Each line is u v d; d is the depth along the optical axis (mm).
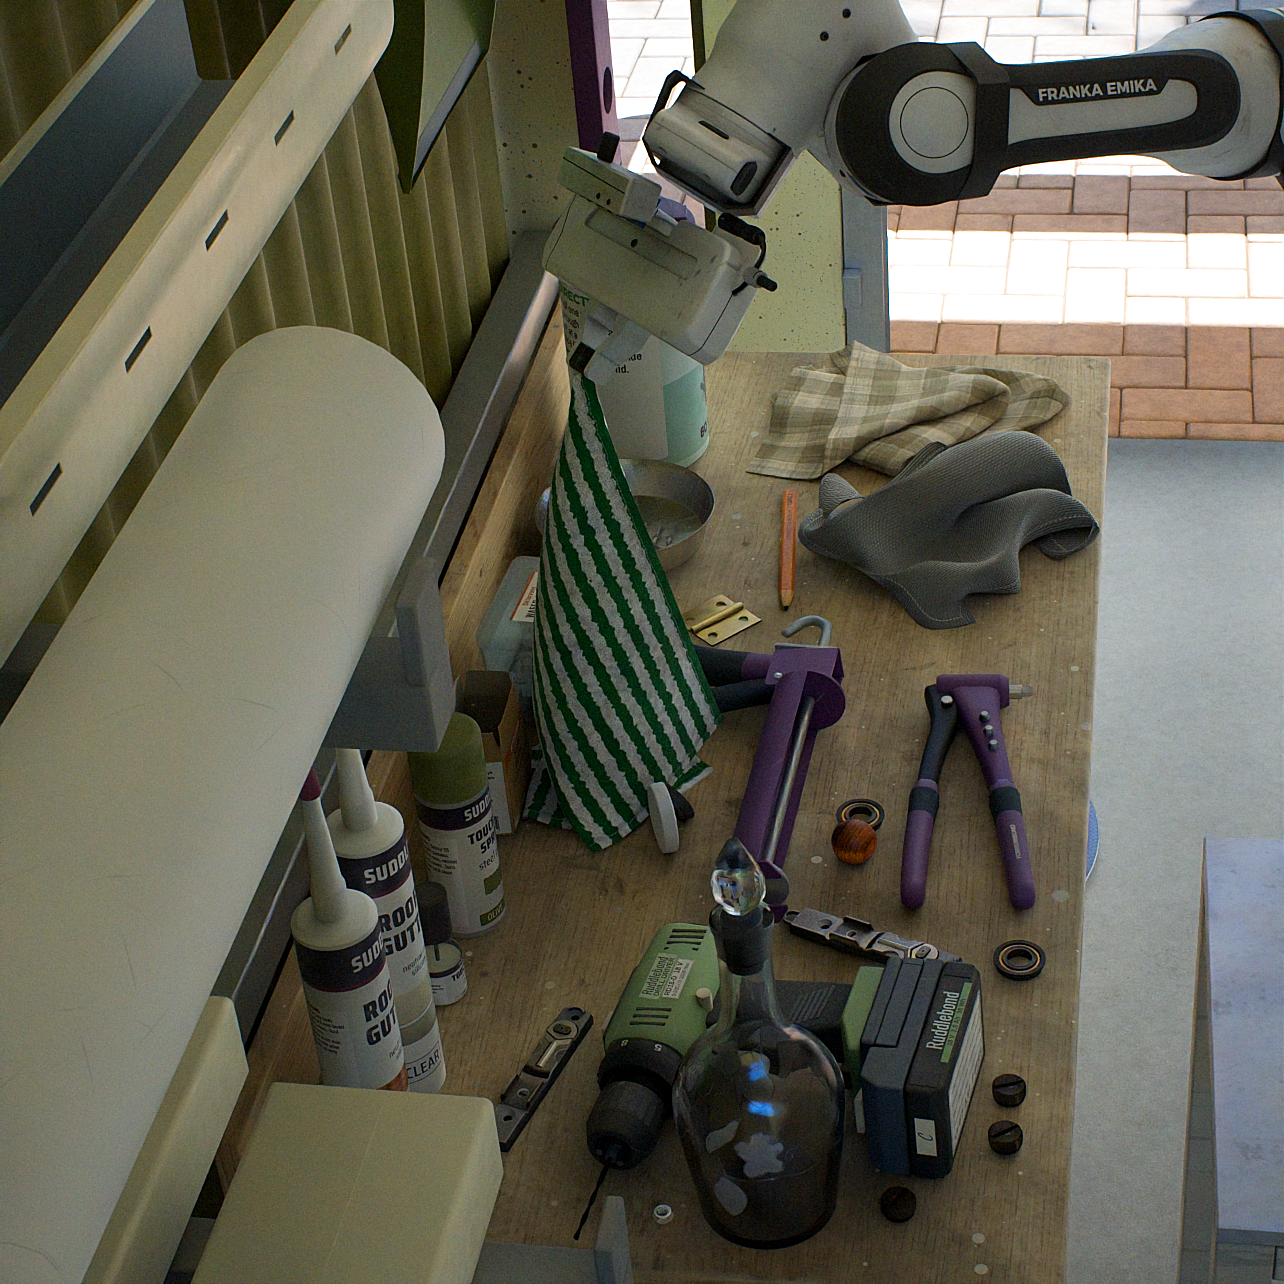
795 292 3703
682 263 1634
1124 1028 2872
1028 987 1683
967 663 1979
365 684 892
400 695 891
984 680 1916
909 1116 1525
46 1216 620
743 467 2238
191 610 781
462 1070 1660
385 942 1559
